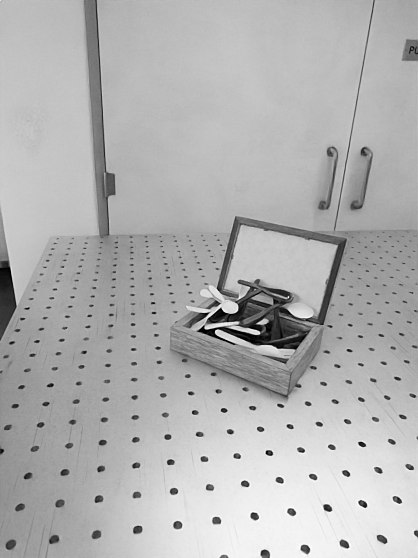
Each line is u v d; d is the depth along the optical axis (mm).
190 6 1399
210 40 1450
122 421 720
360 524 565
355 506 589
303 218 1784
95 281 1201
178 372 843
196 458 655
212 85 1511
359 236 1622
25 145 1502
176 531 549
